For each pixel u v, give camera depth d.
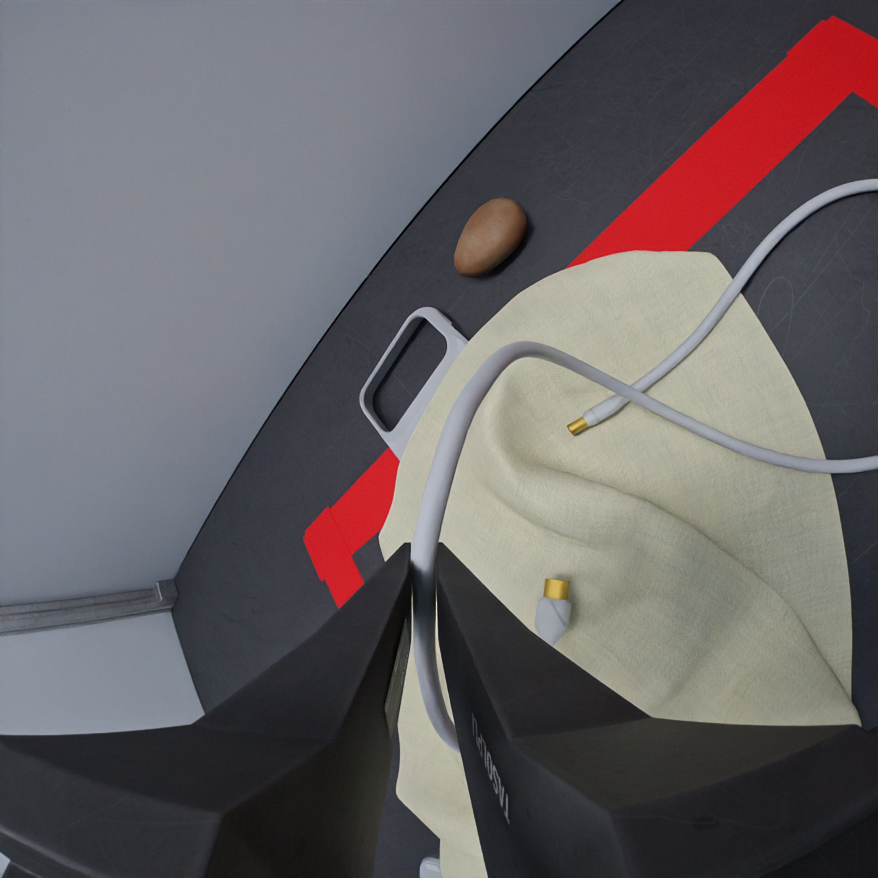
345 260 0.268
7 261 0.139
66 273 0.166
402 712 0.237
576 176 0.199
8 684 0.298
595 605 0.166
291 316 0.282
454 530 0.217
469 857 0.171
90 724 0.344
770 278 0.144
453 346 0.223
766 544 0.141
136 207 0.165
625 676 0.145
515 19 0.173
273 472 0.347
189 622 0.473
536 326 0.186
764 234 0.145
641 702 0.135
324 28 0.142
